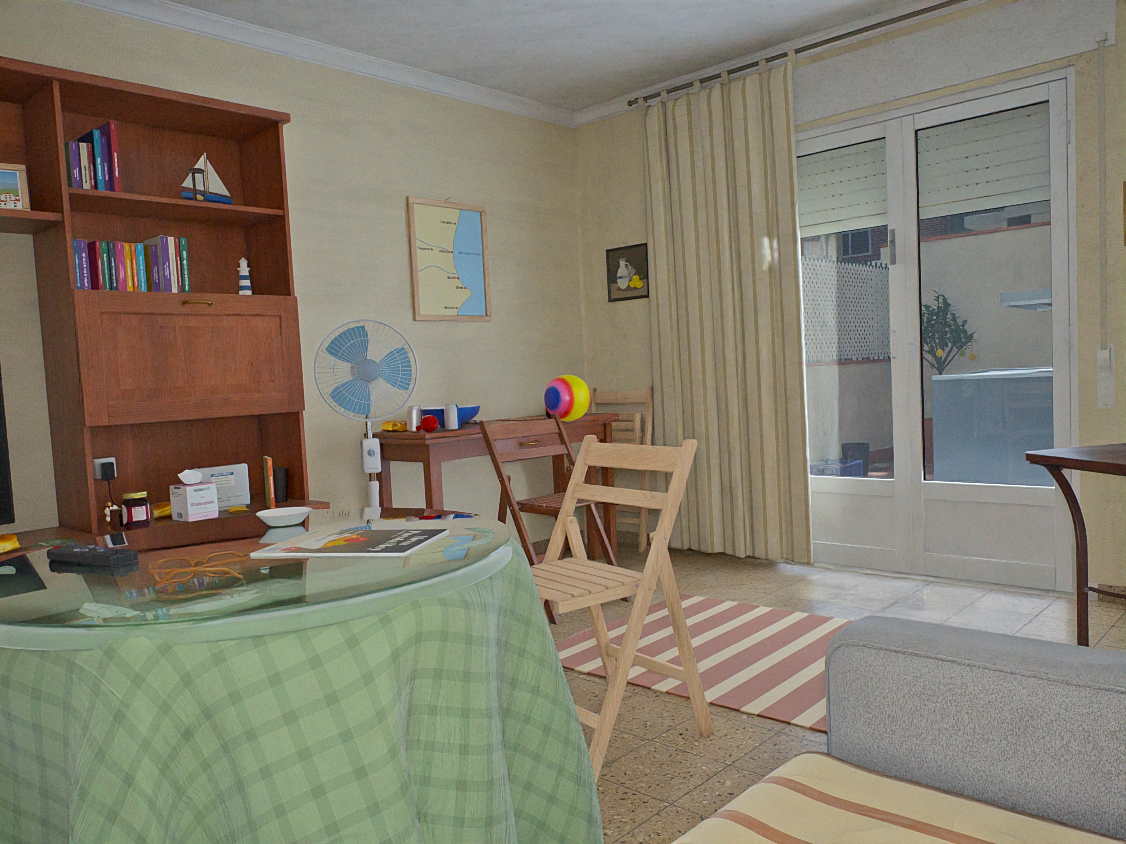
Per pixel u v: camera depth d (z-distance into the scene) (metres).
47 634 1.068
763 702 2.596
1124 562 3.404
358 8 3.493
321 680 1.110
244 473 3.352
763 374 4.269
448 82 4.369
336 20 3.597
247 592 1.189
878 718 1.233
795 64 4.034
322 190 3.911
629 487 5.064
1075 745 1.062
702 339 4.503
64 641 1.059
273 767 1.083
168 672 1.061
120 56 3.281
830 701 1.299
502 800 1.286
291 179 3.800
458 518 1.772
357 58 3.982
